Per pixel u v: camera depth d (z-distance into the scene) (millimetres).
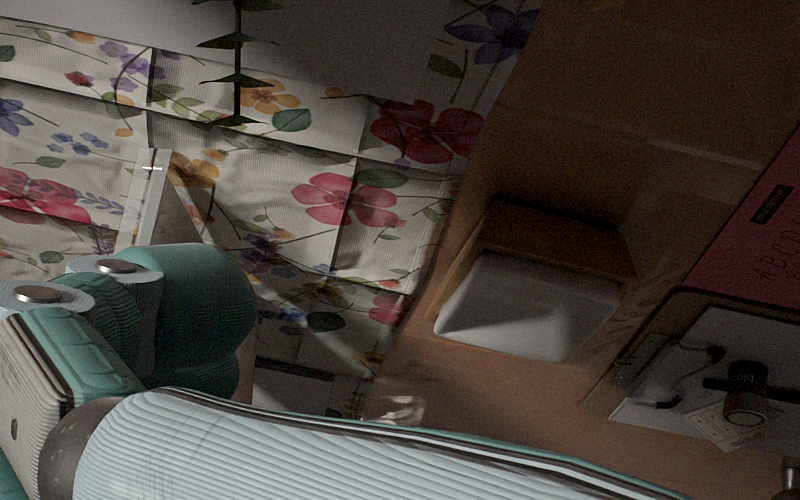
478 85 871
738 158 899
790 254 987
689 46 811
